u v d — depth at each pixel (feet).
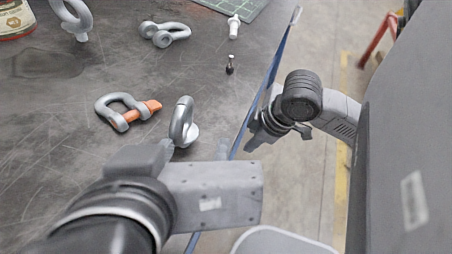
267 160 4.254
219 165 0.717
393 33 5.704
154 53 1.499
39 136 0.970
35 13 1.410
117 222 0.434
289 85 1.235
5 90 1.051
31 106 1.040
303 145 4.750
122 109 1.168
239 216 0.655
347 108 1.331
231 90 1.494
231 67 1.543
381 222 0.450
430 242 0.319
